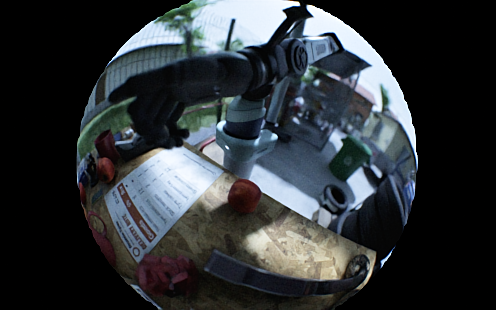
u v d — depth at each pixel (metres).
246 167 0.507
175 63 0.057
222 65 0.084
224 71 0.089
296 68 0.129
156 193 0.199
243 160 0.412
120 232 0.106
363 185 1.691
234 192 0.184
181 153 0.305
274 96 0.448
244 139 0.386
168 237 0.147
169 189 0.216
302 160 1.800
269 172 1.429
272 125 0.526
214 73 0.083
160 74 0.055
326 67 2.301
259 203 0.243
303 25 0.192
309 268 0.143
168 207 0.187
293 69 0.128
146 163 0.246
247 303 0.090
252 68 0.103
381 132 3.404
